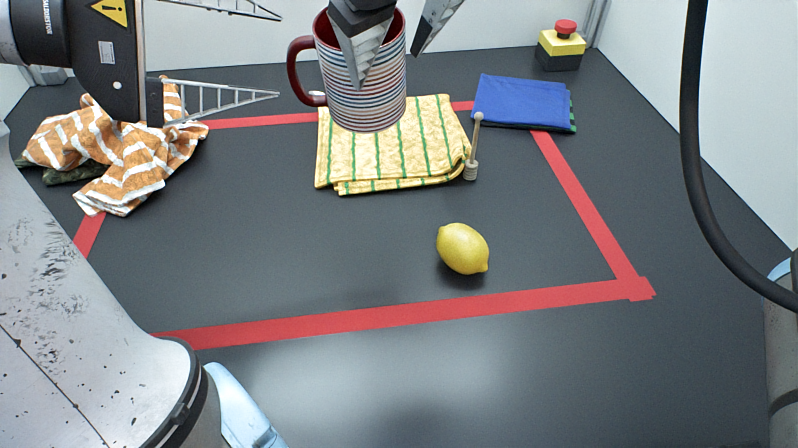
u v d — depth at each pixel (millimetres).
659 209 638
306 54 927
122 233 609
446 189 668
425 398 456
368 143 718
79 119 687
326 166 685
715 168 693
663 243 595
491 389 462
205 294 542
